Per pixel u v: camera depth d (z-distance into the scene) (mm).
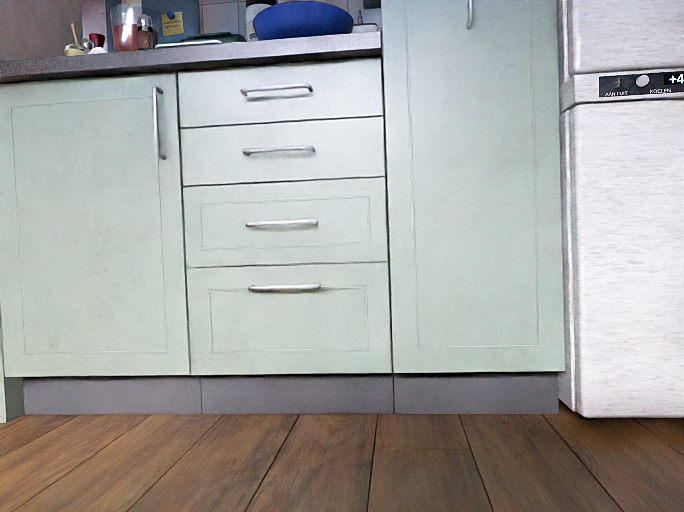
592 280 1087
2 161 1295
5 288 1306
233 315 1247
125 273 1272
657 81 1064
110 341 1282
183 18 1813
